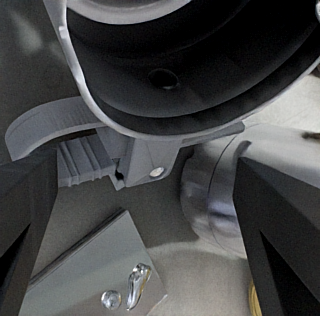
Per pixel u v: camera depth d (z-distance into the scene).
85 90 0.134
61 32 0.134
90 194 0.226
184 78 0.191
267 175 0.091
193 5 0.208
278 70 0.182
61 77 0.207
